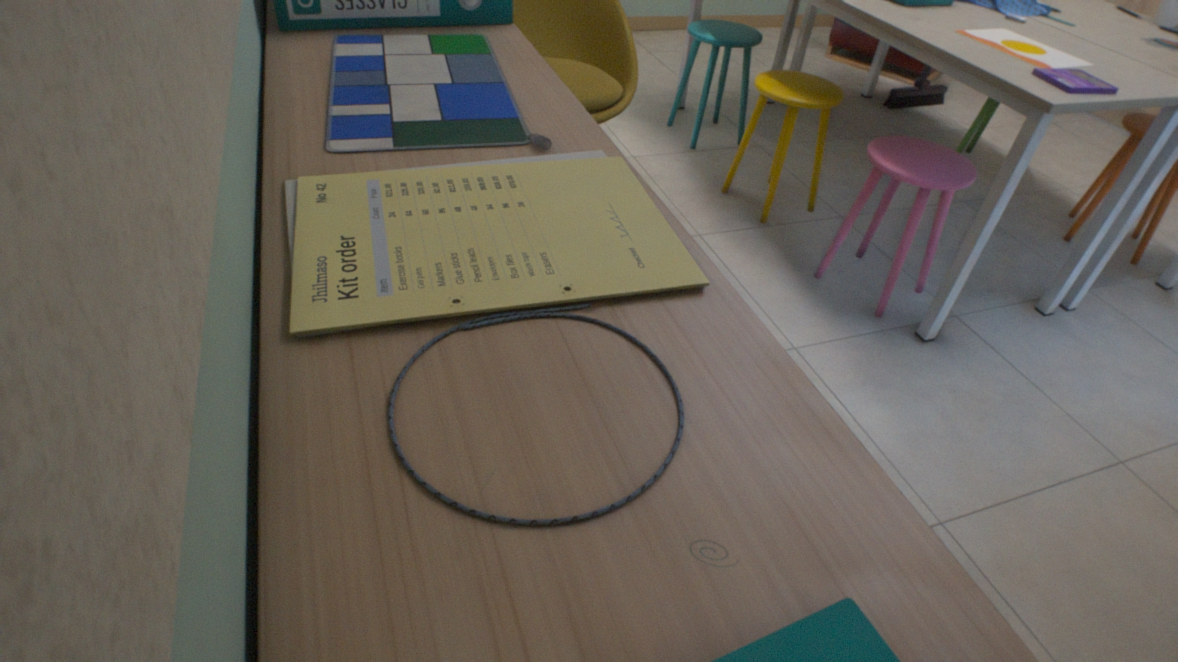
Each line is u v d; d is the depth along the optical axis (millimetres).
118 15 263
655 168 2679
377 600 309
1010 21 2005
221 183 431
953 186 1782
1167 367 1974
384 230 527
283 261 499
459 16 943
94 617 162
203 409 297
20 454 142
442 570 323
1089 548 1460
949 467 1609
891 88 3648
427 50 861
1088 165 3083
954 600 331
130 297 227
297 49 835
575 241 537
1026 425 1739
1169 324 2147
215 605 263
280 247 512
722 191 2564
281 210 552
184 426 264
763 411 421
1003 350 1972
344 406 397
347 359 427
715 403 423
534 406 409
